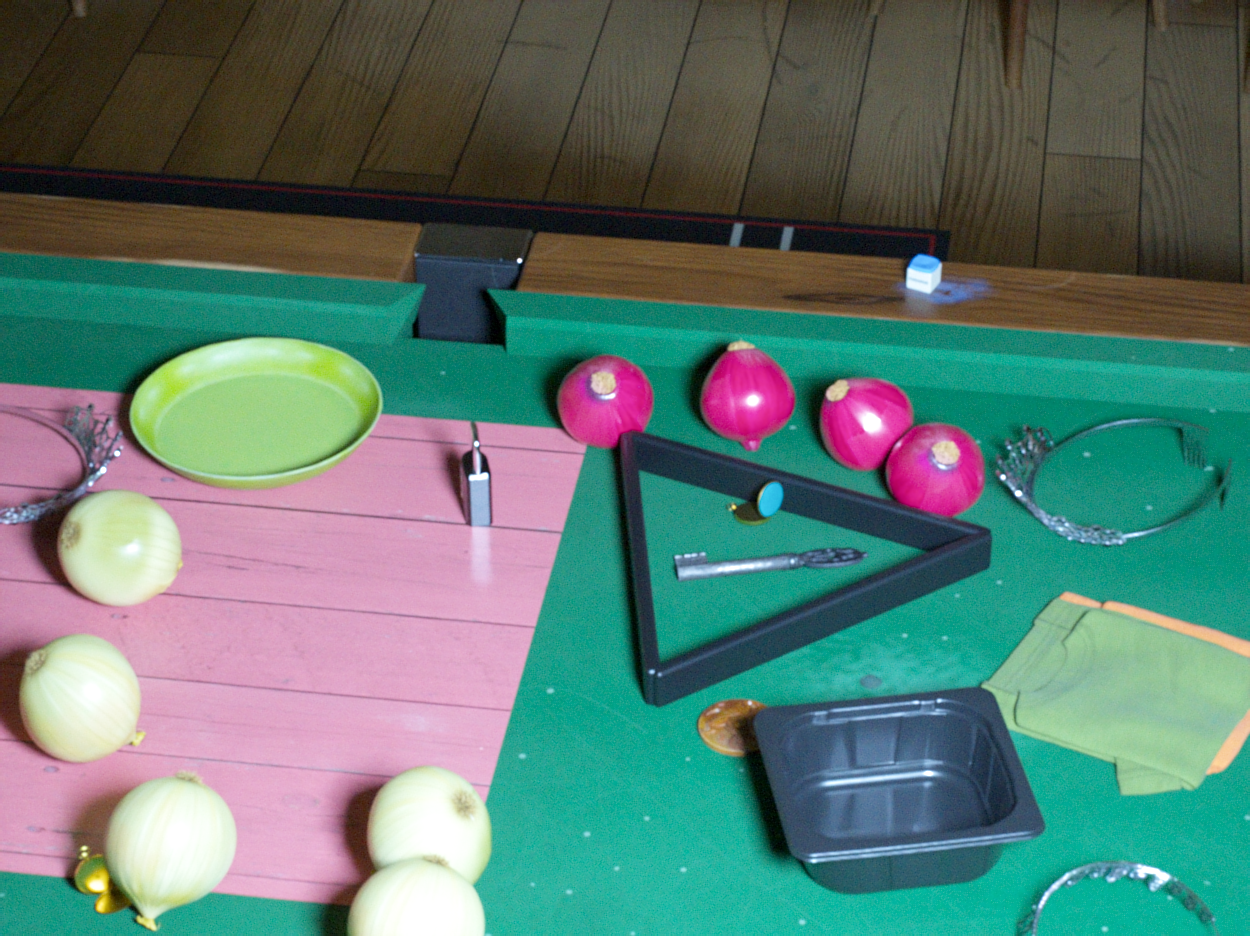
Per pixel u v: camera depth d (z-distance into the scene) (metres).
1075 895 2.166
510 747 2.297
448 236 2.810
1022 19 4.720
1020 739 2.302
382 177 4.561
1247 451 2.603
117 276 2.761
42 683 2.230
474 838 2.116
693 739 2.304
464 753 2.289
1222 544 2.497
